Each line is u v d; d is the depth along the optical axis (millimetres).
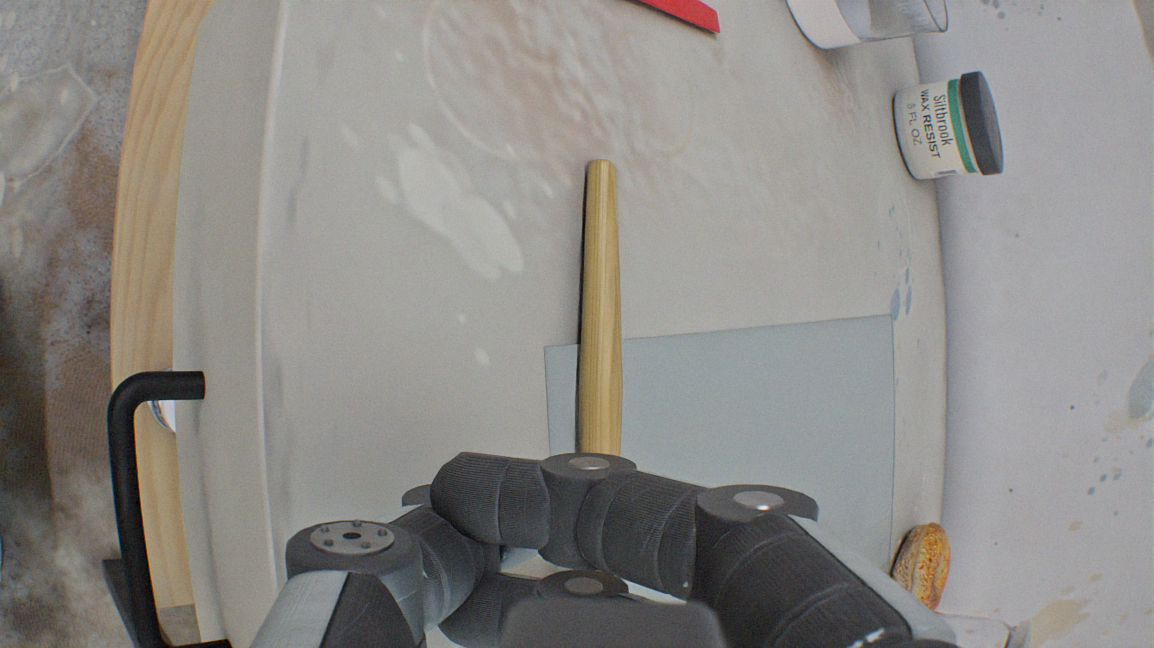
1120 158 447
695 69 298
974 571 544
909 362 488
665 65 282
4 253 715
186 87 716
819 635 73
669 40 286
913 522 501
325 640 87
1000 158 477
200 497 246
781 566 92
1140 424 432
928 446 527
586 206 238
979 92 441
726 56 319
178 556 685
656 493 130
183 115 715
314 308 173
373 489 181
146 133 682
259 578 167
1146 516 417
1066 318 494
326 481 172
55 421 761
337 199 178
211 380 228
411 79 195
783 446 335
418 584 125
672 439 271
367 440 181
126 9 829
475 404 207
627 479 138
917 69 585
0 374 705
